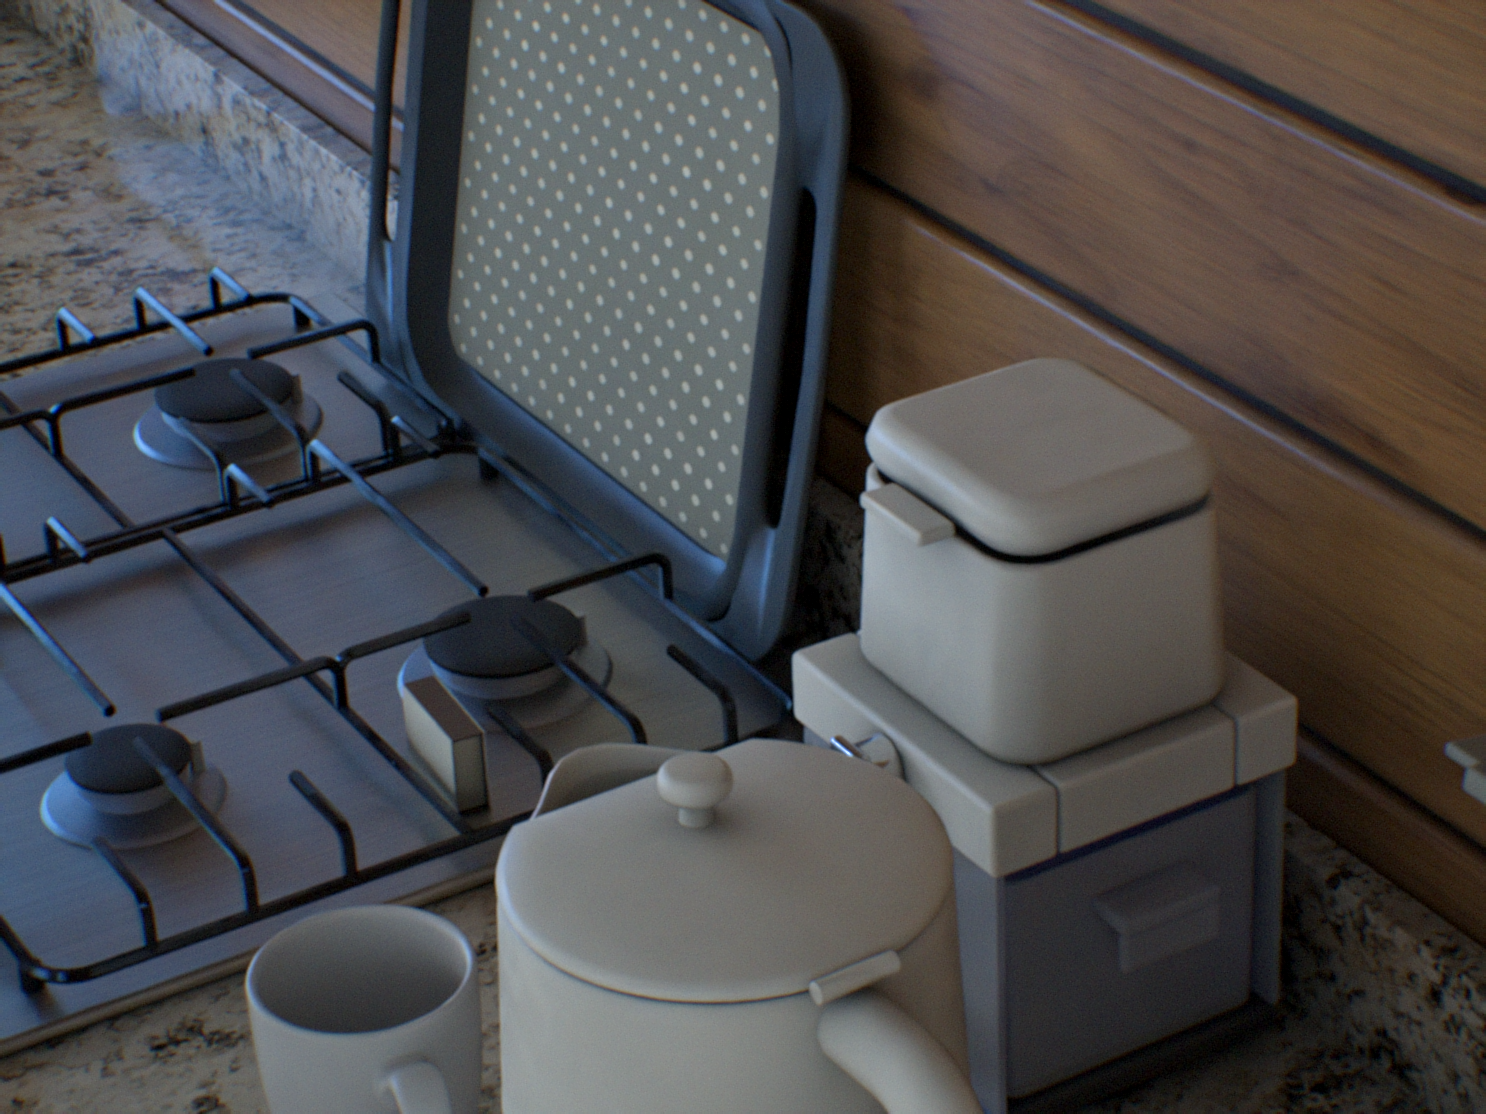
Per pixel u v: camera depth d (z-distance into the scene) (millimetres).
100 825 1592
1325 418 1368
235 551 1816
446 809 1573
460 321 1936
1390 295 1313
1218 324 1411
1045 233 1501
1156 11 1389
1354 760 1425
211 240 2175
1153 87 1405
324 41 2117
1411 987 1384
